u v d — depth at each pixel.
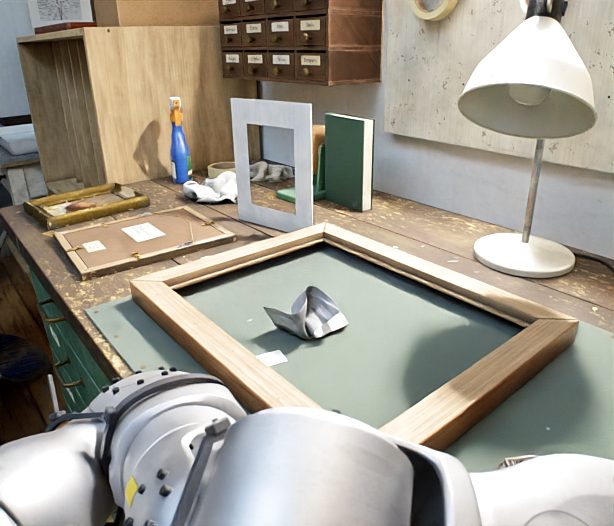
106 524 0.267
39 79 1.880
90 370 0.897
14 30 2.909
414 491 0.162
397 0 1.047
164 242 0.907
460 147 1.068
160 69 1.335
